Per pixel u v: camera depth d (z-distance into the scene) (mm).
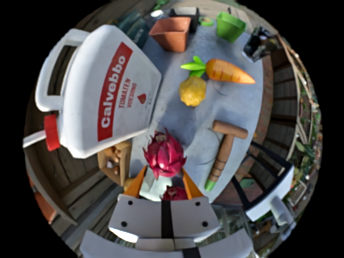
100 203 391
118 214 52
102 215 405
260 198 227
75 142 54
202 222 55
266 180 620
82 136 61
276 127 636
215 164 222
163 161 169
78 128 54
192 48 163
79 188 179
